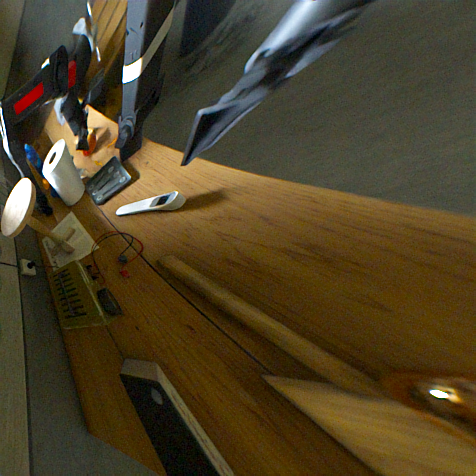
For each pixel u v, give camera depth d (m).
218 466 0.235
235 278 0.287
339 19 0.199
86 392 0.420
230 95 0.211
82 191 0.606
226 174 0.333
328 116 0.805
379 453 0.200
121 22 1.281
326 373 0.224
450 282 0.224
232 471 0.268
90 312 0.316
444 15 0.763
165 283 0.339
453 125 0.681
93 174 0.587
